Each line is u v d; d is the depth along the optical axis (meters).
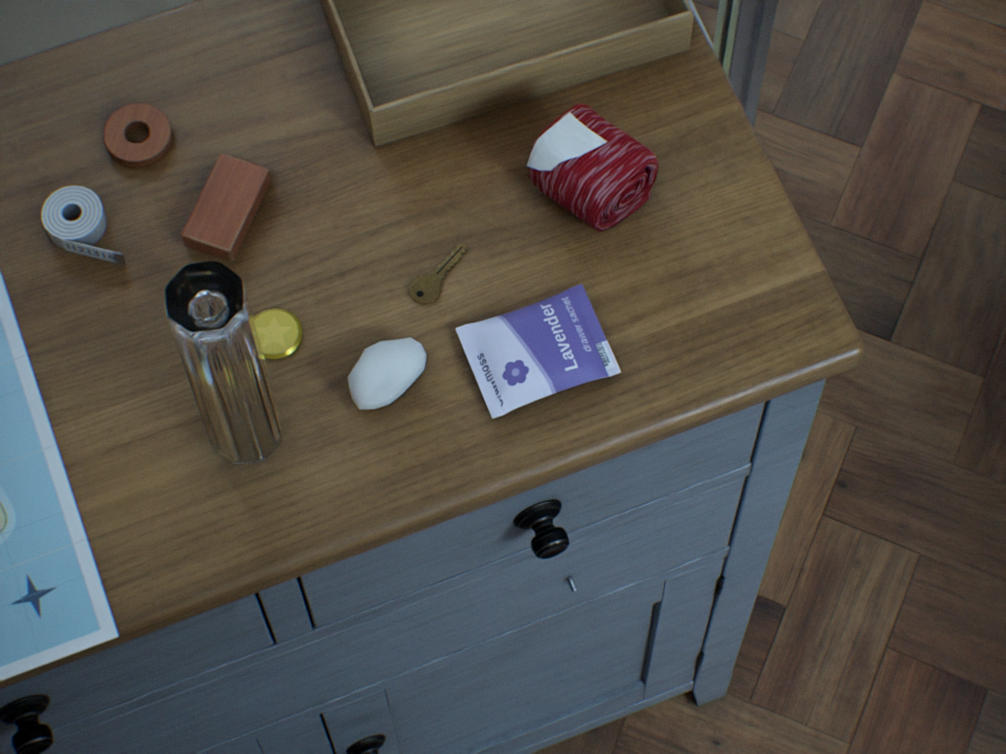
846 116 2.485
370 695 1.693
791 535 2.264
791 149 2.466
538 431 1.362
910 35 2.532
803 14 2.546
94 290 1.406
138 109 1.455
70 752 1.526
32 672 1.309
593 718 2.057
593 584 1.663
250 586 1.325
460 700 1.841
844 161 2.459
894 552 2.255
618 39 1.438
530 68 1.431
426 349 1.387
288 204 1.433
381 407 1.369
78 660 1.367
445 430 1.362
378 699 1.712
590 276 1.409
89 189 1.420
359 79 1.421
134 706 1.489
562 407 1.369
